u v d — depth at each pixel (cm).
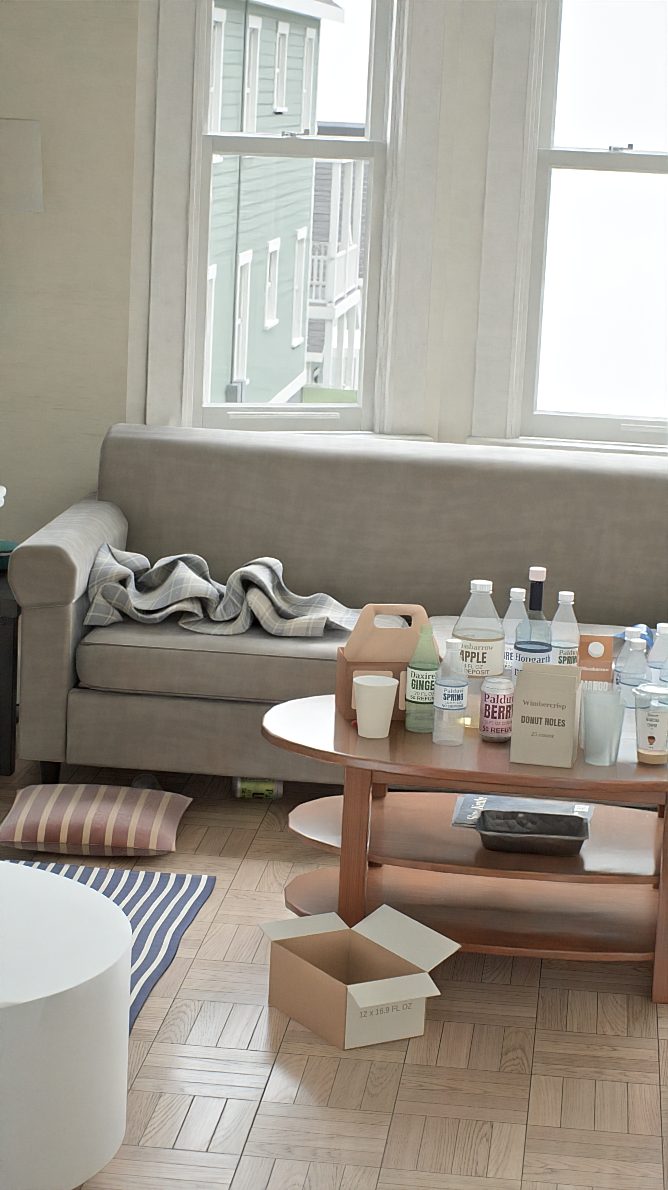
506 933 501.3
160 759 604.6
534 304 710.7
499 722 502.6
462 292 709.6
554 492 649.1
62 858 568.6
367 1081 449.7
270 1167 412.3
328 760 491.6
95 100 672.8
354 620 615.0
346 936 491.8
